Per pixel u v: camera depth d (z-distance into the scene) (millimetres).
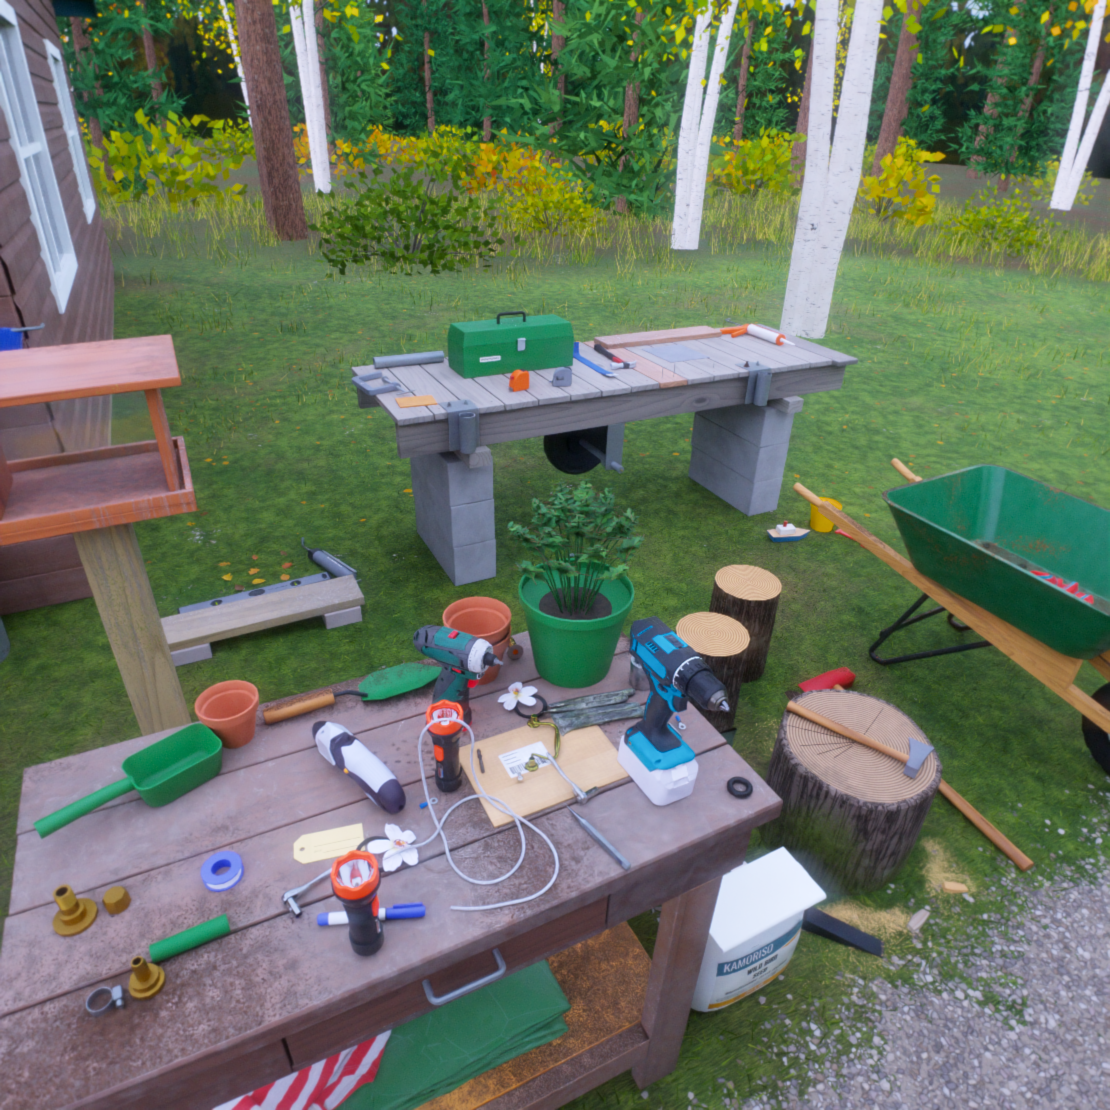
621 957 1558
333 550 3389
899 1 4401
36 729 2362
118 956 880
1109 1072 1564
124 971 868
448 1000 944
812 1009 1684
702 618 2394
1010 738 2464
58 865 984
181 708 1572
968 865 2029
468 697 1209
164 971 868
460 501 2970
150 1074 772
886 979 1747
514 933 956
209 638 2675
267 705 1268
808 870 1958
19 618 2869
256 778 1130
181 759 1147
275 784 1122
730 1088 1537
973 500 2769
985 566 2257
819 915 1852
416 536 3522
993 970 1768
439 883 986
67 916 899
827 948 1814
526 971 1459
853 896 1941
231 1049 809
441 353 3204
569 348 3189
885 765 1891
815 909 1863
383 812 1085
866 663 2794
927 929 1859
